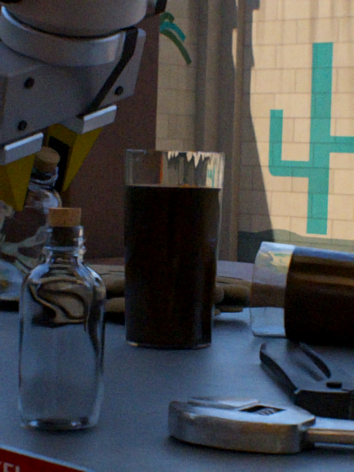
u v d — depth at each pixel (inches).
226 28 393.74
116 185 51.51
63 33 25.04
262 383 27.17
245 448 20.41
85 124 27.83
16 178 26.90
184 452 20.41
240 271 46.61
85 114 27.49
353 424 20.97
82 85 26.78
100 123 28.34
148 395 25.37
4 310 38.60
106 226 51.20
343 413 23.20
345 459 20.18
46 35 24.96
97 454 20.06
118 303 36.33
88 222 50.35
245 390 26.27
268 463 19.80
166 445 20.89
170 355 30.75
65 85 26.24
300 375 26.19
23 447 20.33
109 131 50.96
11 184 26.86
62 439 21.05
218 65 395.39
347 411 23.20
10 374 27.22
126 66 27.88
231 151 393.80
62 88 26.20
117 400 24.72
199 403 22.06
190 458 20.00
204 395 25.56
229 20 392.84
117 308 36.24
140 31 27.83
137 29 26.18
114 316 38.09
